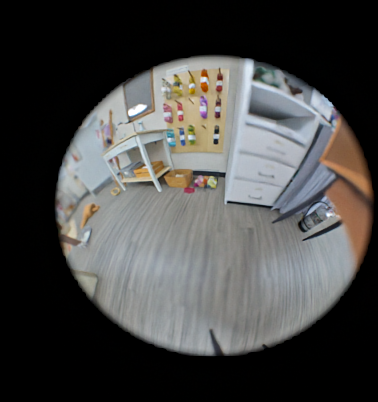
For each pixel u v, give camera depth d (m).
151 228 0.652
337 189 0.136
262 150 0.409
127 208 0.785
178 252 0.542
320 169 0.318
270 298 0.281
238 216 0.807
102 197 0.919
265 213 0.845
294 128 0.310
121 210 0.751
